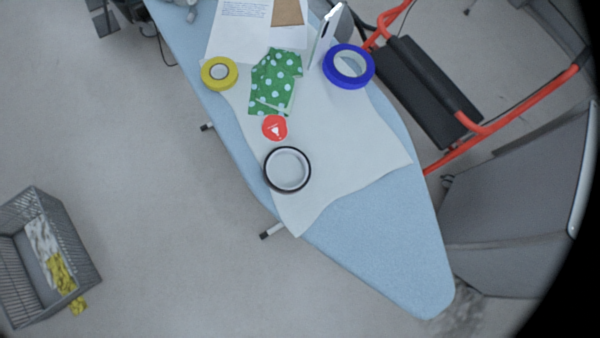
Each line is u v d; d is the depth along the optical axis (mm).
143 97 1665
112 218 1384
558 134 814
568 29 1810
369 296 1246
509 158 1028
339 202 575
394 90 1089
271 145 623
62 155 1514
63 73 1734
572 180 639
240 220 1388
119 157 1515
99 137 1560
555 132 836
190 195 1436
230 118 651
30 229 1333
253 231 1368
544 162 812
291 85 663
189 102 1653
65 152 1522
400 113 1632
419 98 1072
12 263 1273
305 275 1288
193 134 1572
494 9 2003
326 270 1296
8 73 1737
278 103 659
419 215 563
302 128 641
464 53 1819
